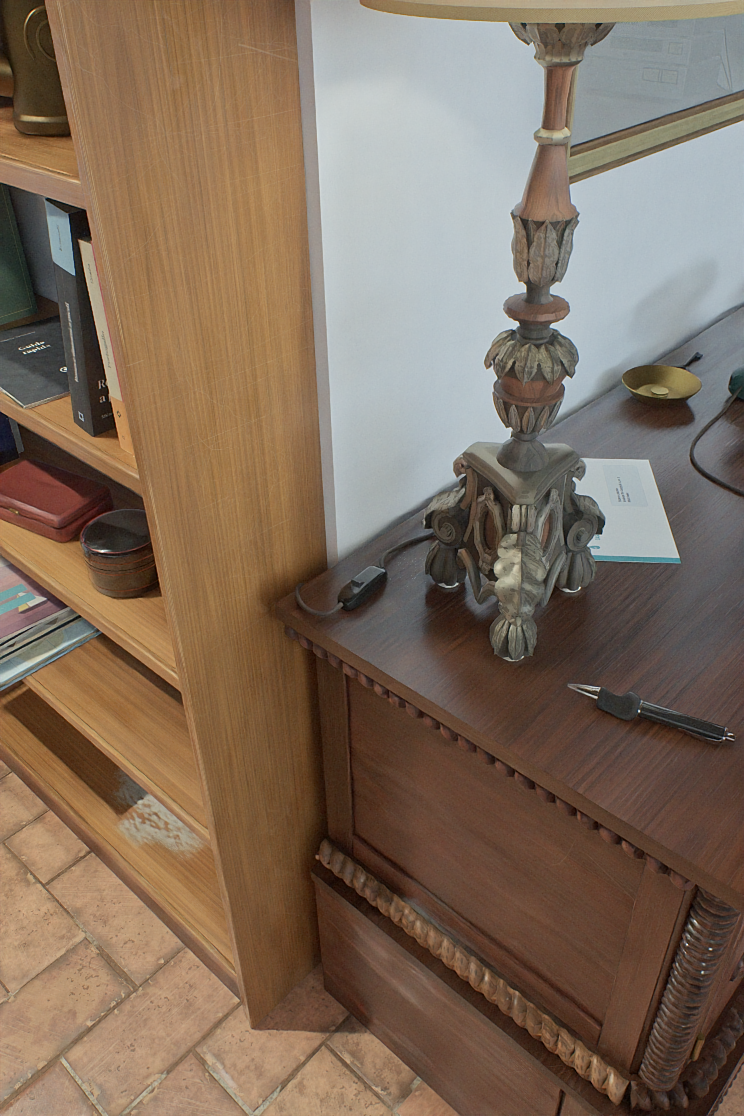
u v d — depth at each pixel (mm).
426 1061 1265
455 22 835
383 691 894
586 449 1192
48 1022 1384
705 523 1051
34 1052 1349
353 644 893
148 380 759
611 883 861
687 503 1085
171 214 713
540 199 686
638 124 1110
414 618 924
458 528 909
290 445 919
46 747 1694
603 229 1171
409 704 870
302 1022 1378
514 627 842
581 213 1118
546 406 776
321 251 827
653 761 769
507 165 974
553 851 902
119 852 1507
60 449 1389
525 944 1018
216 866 1159
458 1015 1129
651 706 796
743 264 1554
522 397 774
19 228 1172
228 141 725
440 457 1102
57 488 1222
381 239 876
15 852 1630
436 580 953
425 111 852
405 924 1133
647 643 888
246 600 964
